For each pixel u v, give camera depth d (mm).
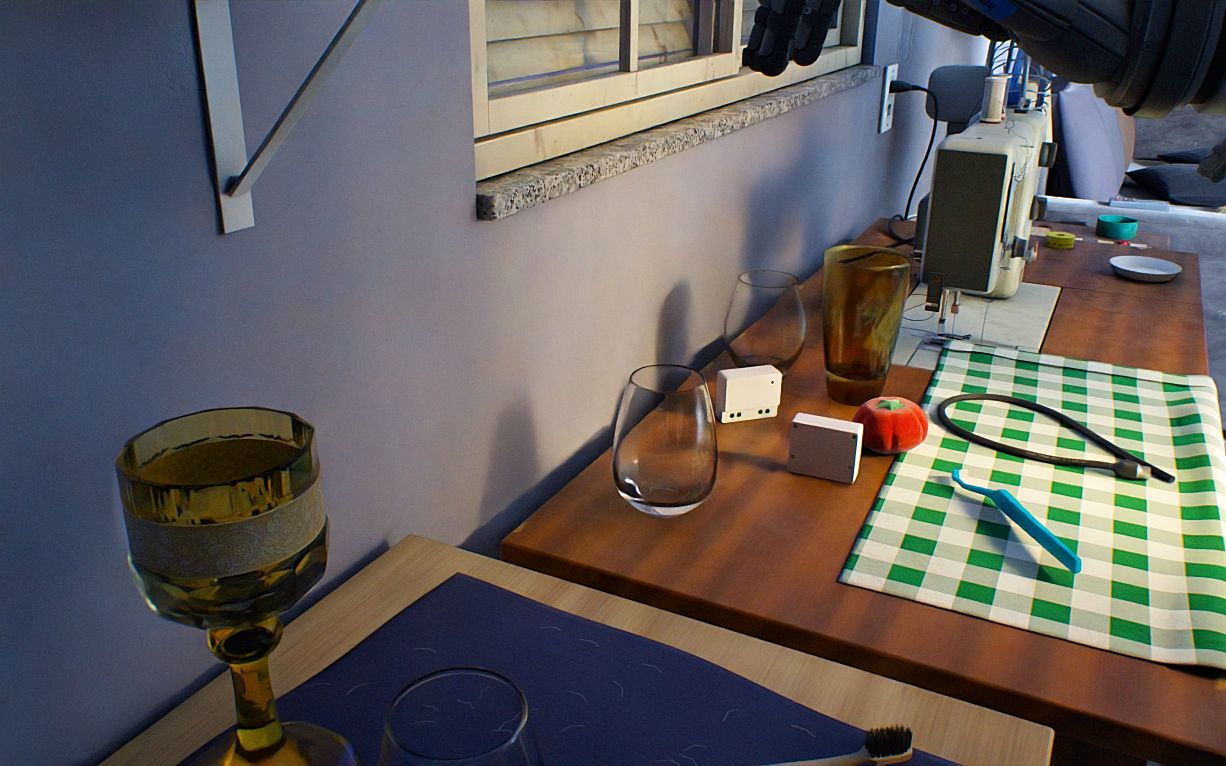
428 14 674
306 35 582
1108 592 739
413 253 705
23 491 474
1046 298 1391
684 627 631
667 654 604
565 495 868
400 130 670
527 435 895
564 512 841
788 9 413
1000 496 841
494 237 792
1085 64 390
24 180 449
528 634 621
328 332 642
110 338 502
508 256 815
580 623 632
